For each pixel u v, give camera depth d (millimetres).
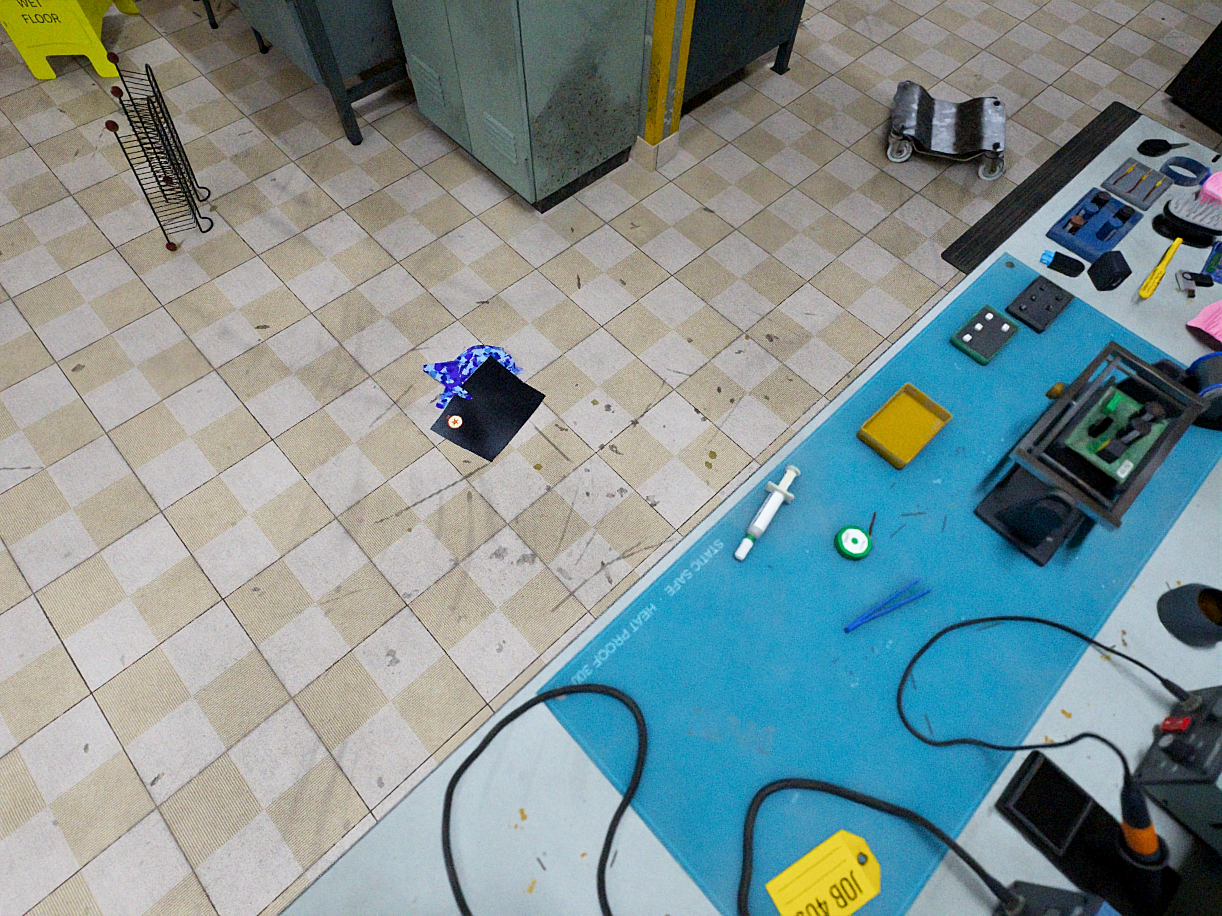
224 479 1692
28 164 2182
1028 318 980
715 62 2240
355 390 1831
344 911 627
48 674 1461
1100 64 2681
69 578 1560
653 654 745
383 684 1477
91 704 1436
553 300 2008
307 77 2450
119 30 2531
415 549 1625
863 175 2323
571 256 2094
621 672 735
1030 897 615
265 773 1387
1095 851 660
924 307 2052
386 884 638
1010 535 822
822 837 668
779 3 2273
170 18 2579
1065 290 1009
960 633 770
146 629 1513
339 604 1555
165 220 1960
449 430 1781
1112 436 790
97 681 1458
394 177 2226
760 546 810
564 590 1592
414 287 2010
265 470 1708
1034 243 1074
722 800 680
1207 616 759
